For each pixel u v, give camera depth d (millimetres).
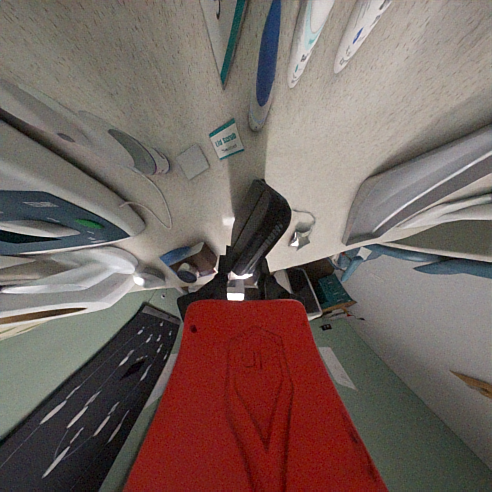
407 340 1193
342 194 210
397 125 156
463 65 145
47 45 126
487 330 894
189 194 209
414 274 955
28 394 863
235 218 236
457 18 131
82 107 138
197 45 114
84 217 165
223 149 156
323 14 97
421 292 972
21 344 840
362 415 1349
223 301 77
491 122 176
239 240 145
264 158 171
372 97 139
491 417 1103
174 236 275
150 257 324
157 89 124
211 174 187
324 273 2072
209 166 174
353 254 914
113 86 128
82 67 127
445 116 163
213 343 54
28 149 147
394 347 1317
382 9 106
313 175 188
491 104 166
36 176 143
